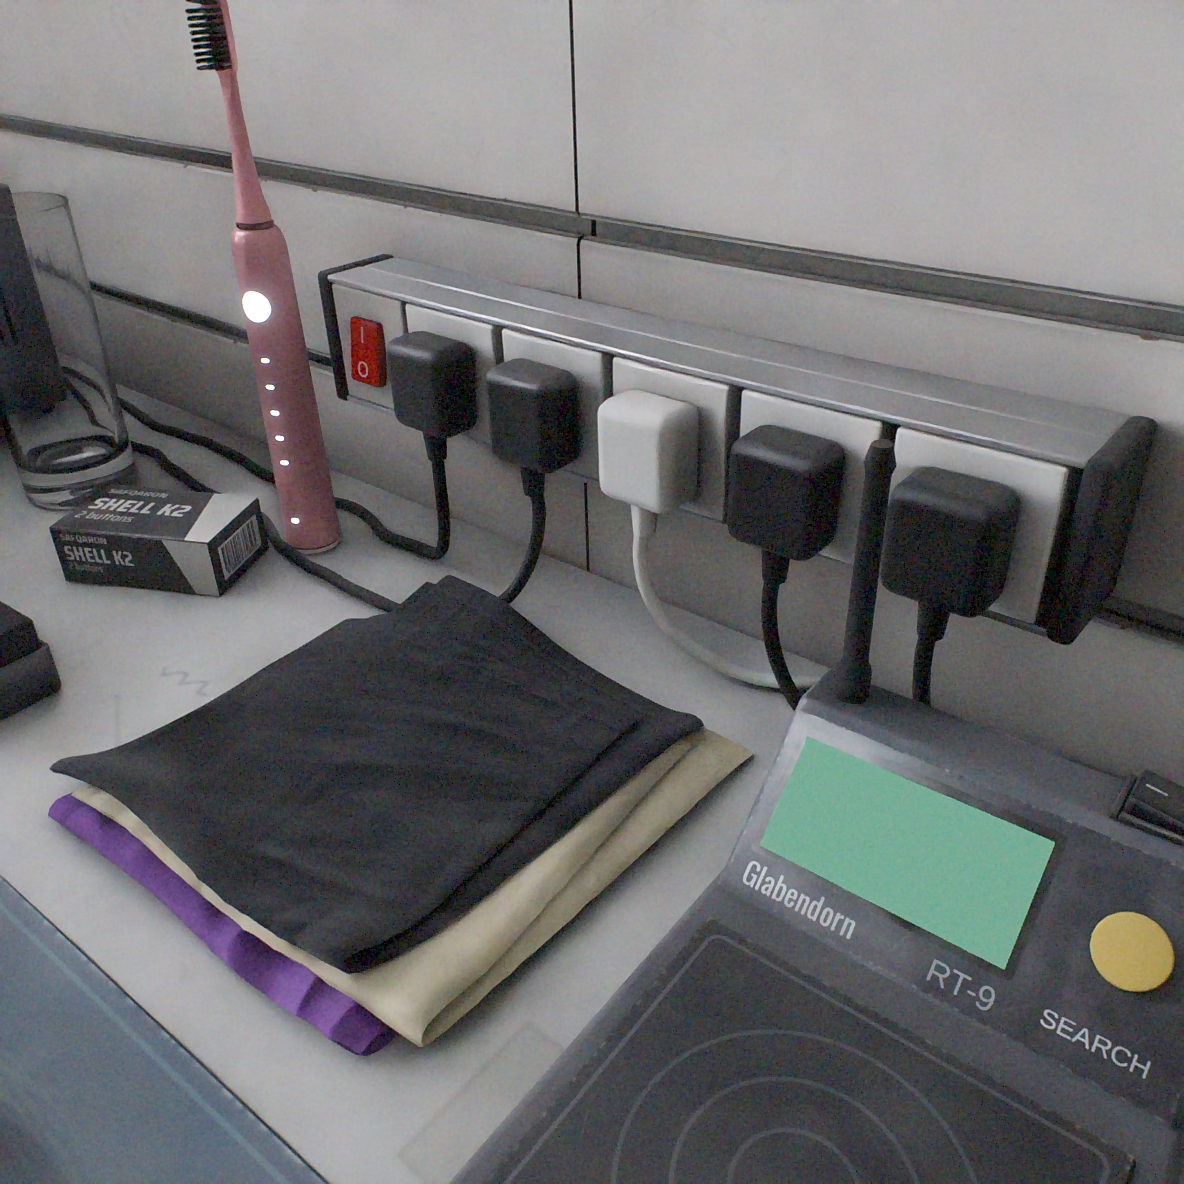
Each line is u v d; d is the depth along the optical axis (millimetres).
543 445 431
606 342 424
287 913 332
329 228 570
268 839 365
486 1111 296
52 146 716
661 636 491
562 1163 254
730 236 417
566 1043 313
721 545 484
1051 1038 277
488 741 408
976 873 298
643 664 472
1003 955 288
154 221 675
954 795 308
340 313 520
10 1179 282
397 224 535
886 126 363
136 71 622
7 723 448
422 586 512
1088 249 338
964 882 298
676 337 428
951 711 442
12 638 444
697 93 402
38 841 389
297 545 562
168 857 362
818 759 328
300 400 525
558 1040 314
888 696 337
